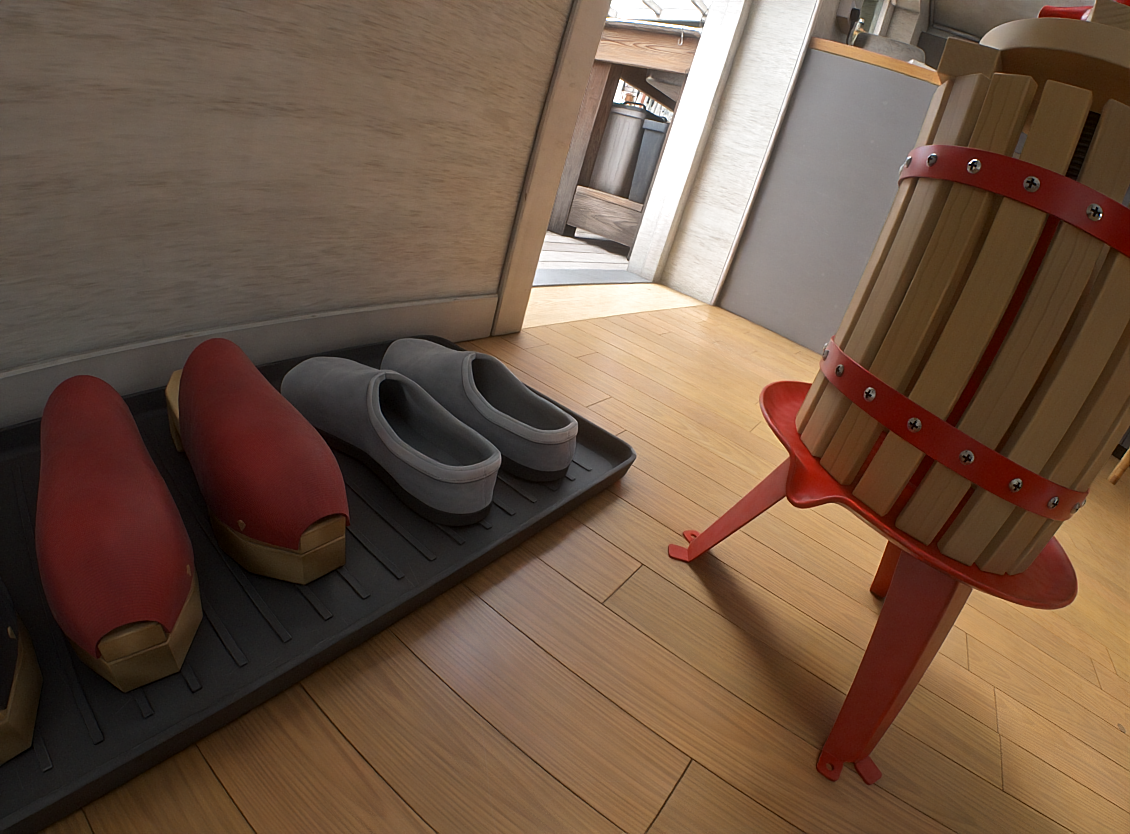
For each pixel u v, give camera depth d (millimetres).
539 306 999
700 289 1566
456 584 341
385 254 556
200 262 387
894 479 249
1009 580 236
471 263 677
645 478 541
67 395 222
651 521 477
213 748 201
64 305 302
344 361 462
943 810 259
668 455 601
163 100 287
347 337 560
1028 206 174
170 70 278
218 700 219
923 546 242
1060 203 161
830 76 1157
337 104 409
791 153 1299
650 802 245
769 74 1227
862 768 283
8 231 240
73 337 320
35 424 301
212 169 352
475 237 656
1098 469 207
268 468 270
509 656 309
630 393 733
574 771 252
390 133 472
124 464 218
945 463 226
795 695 333
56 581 171
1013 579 238
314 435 307
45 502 186
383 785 218
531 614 344
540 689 294
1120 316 161
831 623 411
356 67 400
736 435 710
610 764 261
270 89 351
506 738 261
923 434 232
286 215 434
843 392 279
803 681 346
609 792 245
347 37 374
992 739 320
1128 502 1373
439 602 331
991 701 360
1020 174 172
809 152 1269
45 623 206
